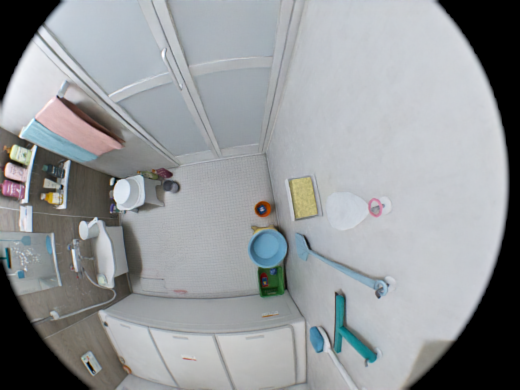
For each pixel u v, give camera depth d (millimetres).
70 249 575
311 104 437
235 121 883
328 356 352
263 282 1126
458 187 76
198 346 593
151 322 687
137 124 680
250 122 917
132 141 800
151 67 404
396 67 128
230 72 526
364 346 175
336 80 285
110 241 833
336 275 393
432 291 89
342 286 354
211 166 1391
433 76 76
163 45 332
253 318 794
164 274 1168
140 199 1019
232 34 361
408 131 147
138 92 486
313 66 358
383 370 97
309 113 465
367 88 205
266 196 1341
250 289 1165
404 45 95
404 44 94
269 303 962
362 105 232
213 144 1106
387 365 97
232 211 1310
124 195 923
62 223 566
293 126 633
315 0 211
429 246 116
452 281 61
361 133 256
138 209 1291
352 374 180
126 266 1071
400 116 154
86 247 742
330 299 418
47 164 476
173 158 1205
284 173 900
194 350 582
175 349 573
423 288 107
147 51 336
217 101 686
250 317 809
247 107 770
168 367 519
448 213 90
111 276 764
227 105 729
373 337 177
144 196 1029
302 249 638
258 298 1065
